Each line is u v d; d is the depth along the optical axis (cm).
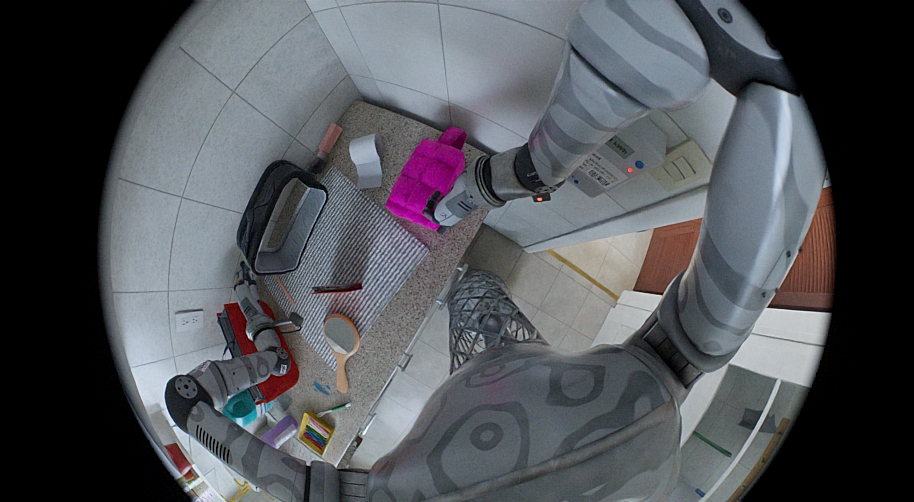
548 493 5.1
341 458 46.1
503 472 6.7
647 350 11.5
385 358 47.2
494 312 51.2
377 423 130.0
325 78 36.6
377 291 47.9
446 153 36.7
